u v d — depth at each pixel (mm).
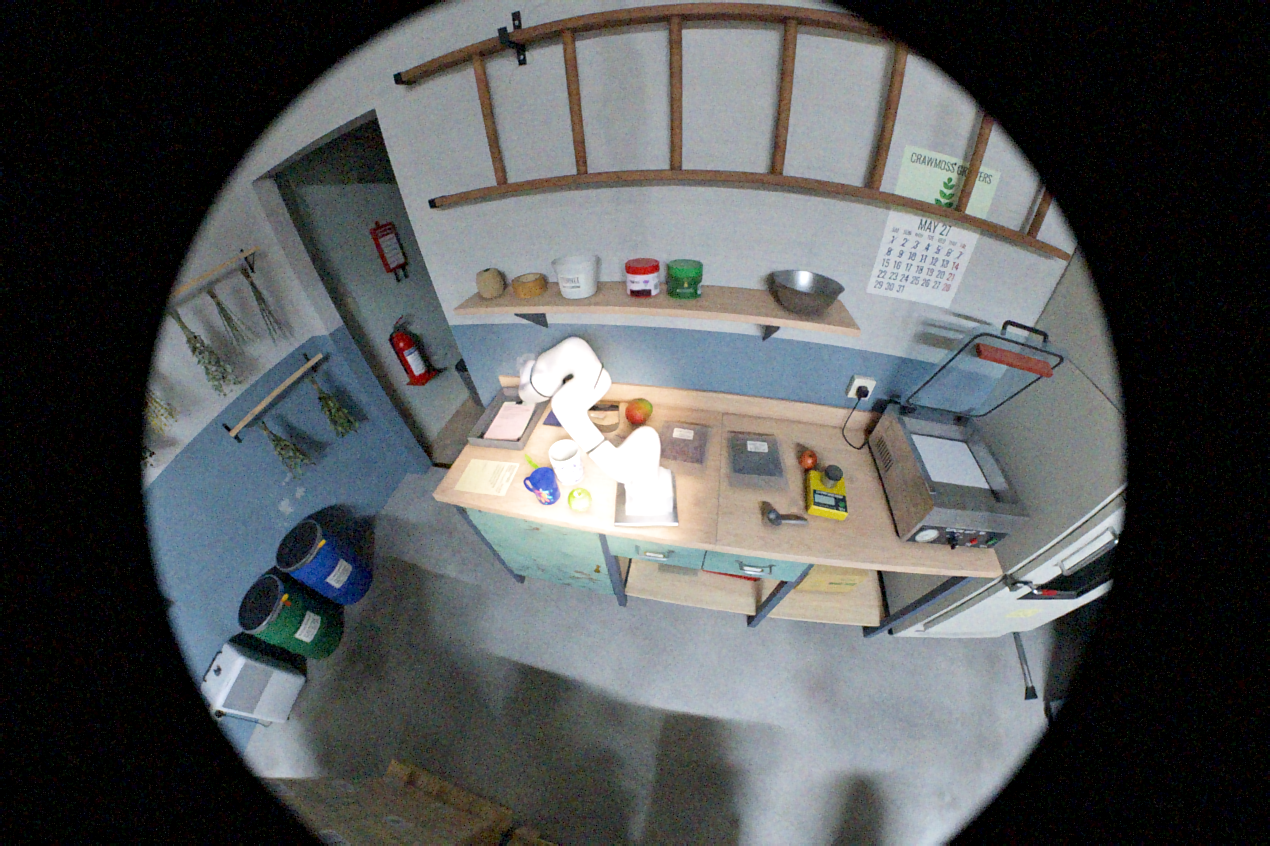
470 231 969
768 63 515
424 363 2212
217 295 922
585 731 1269
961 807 820
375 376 1960
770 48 488
